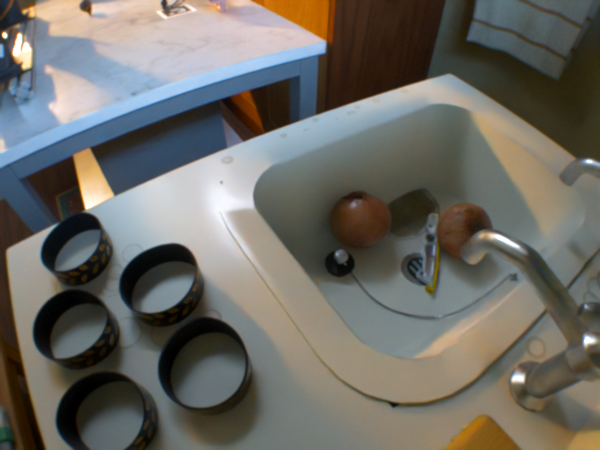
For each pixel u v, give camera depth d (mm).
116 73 612
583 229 334
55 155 553
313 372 256
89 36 752
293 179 409
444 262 460
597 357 166
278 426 232
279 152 395
